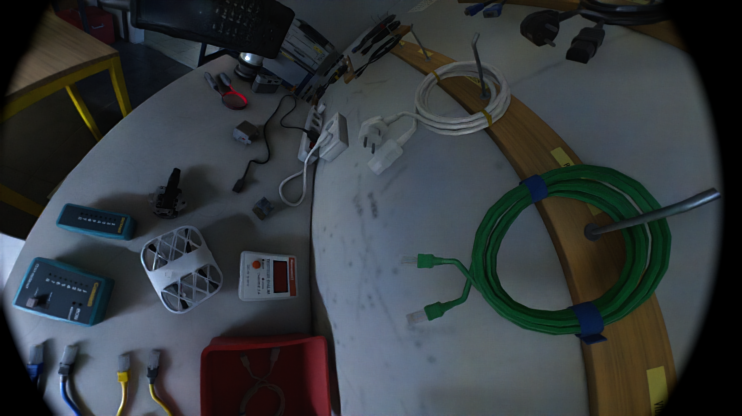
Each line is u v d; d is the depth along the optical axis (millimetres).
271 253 284
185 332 113
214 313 158
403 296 177
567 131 77
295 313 261
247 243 254
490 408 55
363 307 212
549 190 62
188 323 122
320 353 201
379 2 695
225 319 166
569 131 75
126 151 107
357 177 317
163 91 163
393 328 168
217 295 175
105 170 77
